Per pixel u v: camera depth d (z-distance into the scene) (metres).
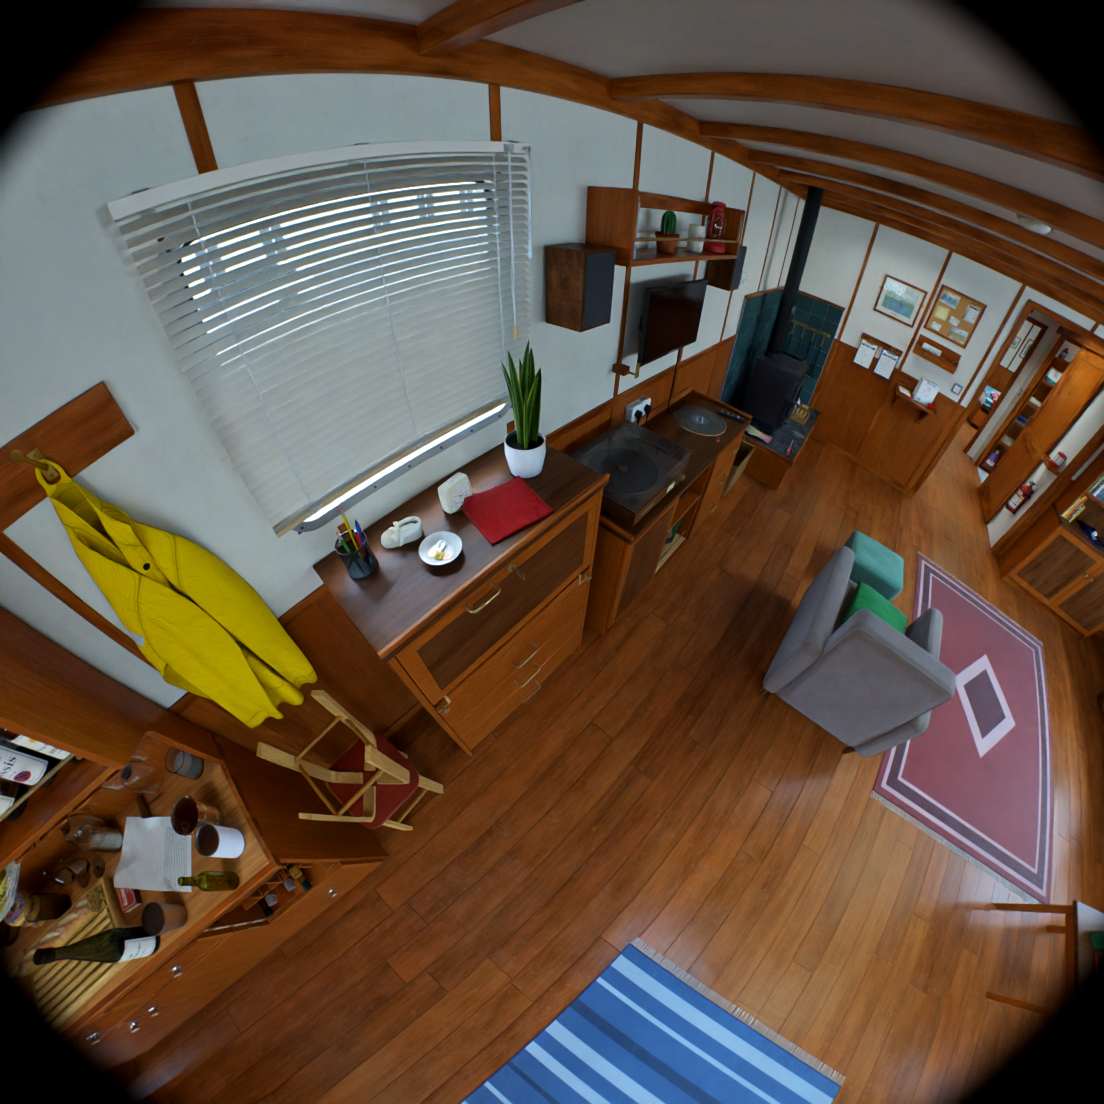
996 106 0.231
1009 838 1.061
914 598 2.182
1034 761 1.285
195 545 0.630
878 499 2.884
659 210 1.132
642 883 1.292
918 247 1.754
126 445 0.449
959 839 1.145
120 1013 0.361
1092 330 1.107
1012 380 2.729
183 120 0.246
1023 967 0.644
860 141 0.652
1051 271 0.832
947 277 1.724
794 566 2.387
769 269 2.263
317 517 0.885
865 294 2.292
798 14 0.233
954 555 2.455
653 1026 0.872
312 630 1.049
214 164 0.317
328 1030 0.792
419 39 0.350
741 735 1.705
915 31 0.179
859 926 1.013
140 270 0.317
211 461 0.604
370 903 1.192
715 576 2.339
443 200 0.610
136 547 0.492
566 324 1.040
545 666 1.734
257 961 0.863
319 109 0.364
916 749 1.516
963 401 2.133
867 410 2.872
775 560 2.421
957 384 2.102
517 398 0.970
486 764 1.647
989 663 1.780
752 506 2.756
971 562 2.402
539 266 0.952
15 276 0.201
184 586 0.603
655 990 0.975
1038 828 1.037
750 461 2.924
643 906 1.225
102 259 0.281
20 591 0.355
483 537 1.005
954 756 1.440
